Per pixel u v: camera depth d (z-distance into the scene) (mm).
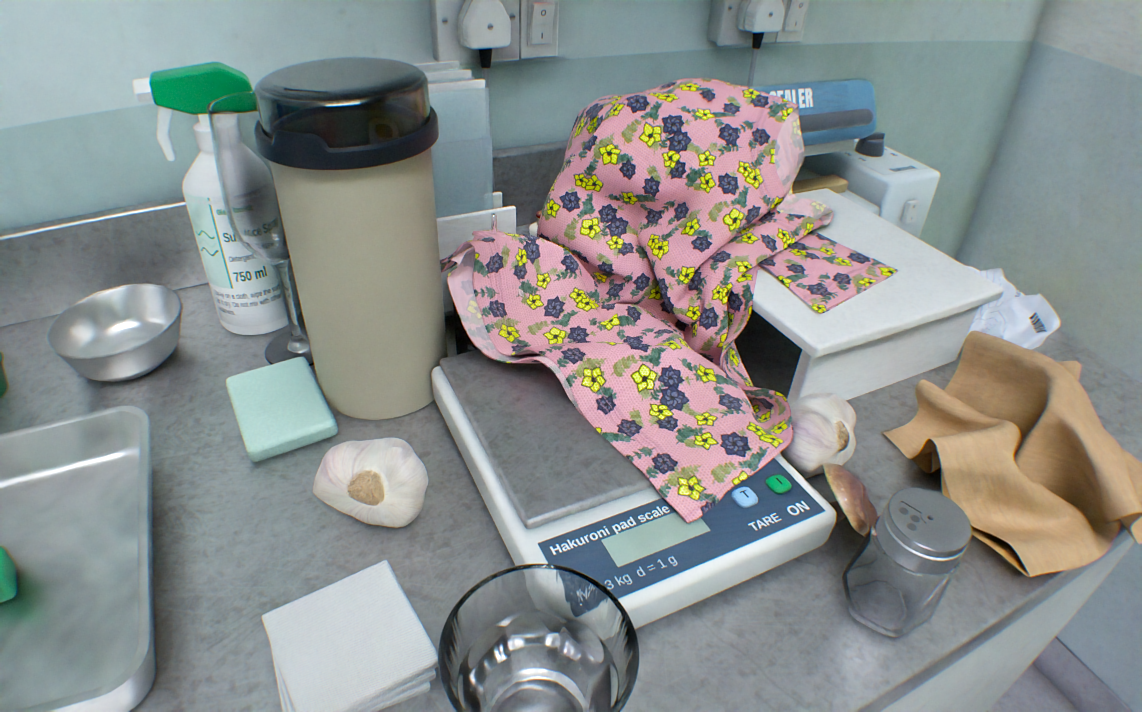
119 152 585
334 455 415
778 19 740
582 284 550
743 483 424
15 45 501
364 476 411
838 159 748
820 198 689
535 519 387
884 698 358
